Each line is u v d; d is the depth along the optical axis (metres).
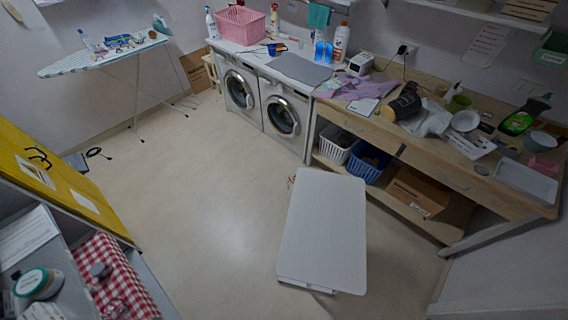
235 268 1.655
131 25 2.112
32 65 1.772
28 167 1.128
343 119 1.496
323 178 1.245
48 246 0.887
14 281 0.810
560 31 1.031
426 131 1.230
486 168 1.132
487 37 1.212
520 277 0.996
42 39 1.737
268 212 1.933
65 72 1.700
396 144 1.326
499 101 1.331
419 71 1.535
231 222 1.876
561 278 0.827
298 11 1.907
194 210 1.943
